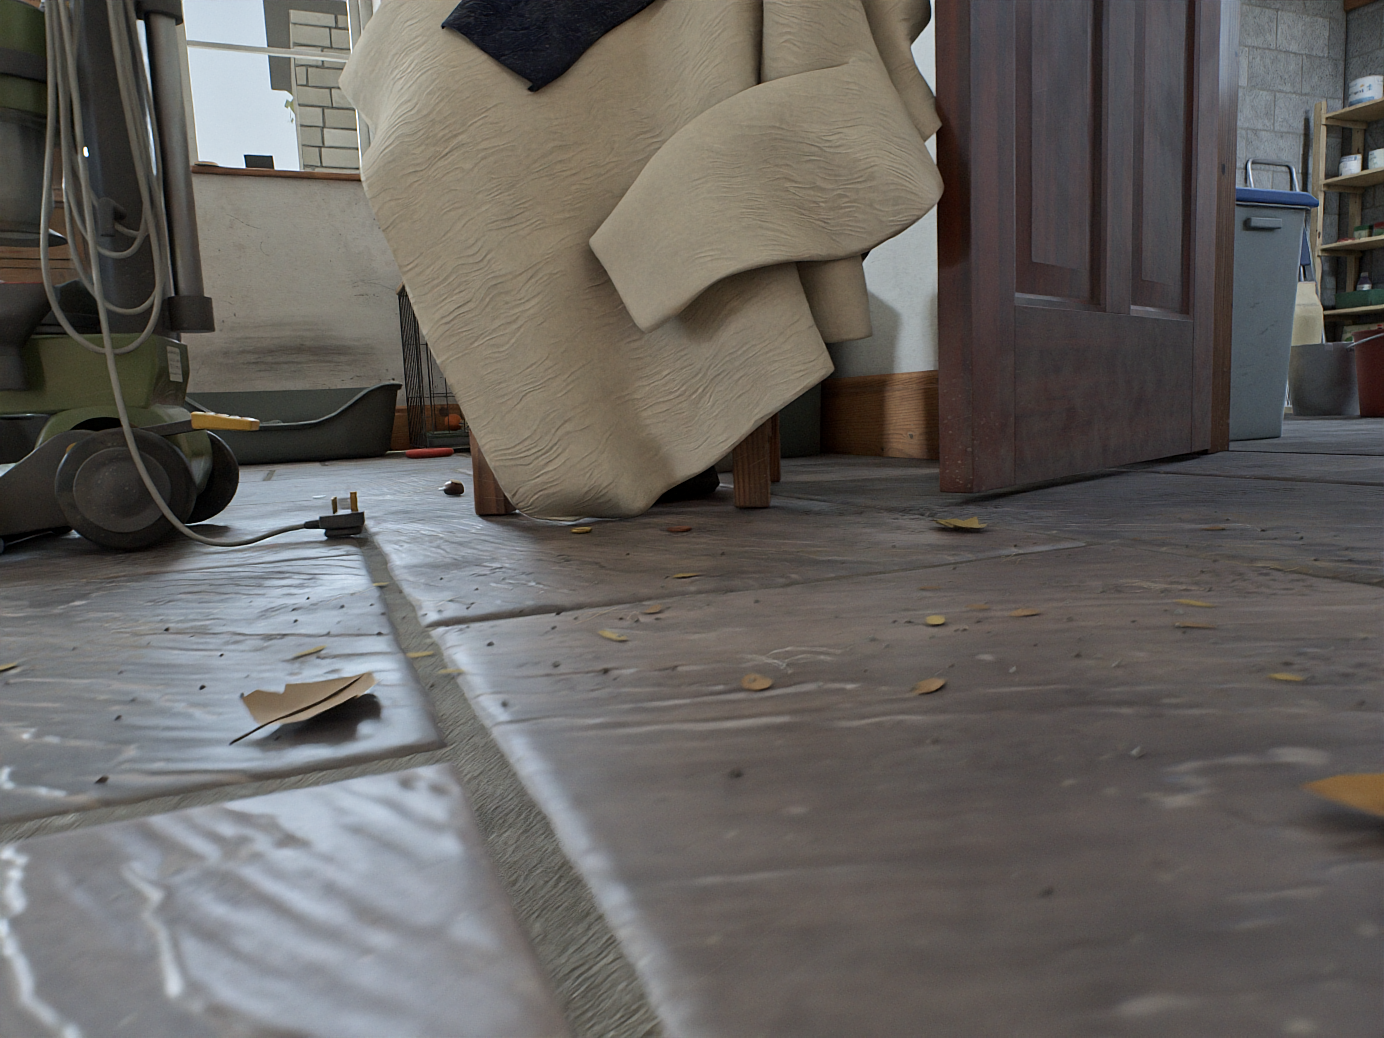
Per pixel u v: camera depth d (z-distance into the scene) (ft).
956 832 0.924
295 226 11.679
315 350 11.900
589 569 2.524
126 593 2.476
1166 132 4.820
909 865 0.864
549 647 1.704
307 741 1.269
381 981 0.725
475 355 3.445
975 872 0.846
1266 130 17.890
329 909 0.835
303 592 2.379
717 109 3.288
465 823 0.999
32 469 3.266
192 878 0.903
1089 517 3.132
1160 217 4.827
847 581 2.223
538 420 3.456
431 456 9.792
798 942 0.750
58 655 1.815
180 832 1.005
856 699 1.328
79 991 0.729
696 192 3.236
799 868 0.867
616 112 3.517
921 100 3.503
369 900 0.848
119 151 3.431
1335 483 3.891
